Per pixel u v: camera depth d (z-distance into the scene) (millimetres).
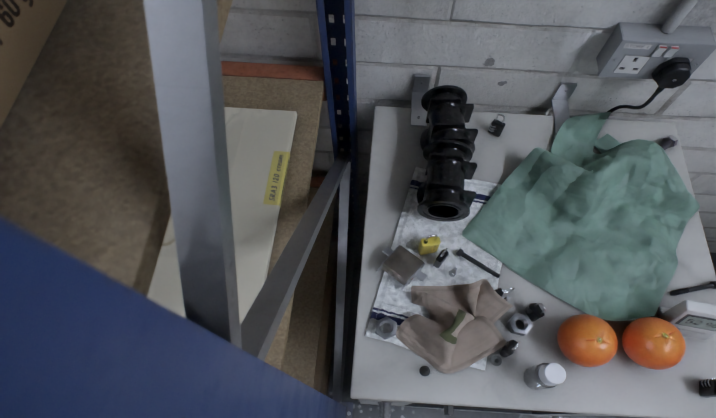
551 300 746
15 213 235
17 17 262
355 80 849
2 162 249
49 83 273
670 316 702
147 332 123
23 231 77
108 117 263
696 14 725
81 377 96
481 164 857
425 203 721
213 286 232
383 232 794
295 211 711
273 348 620
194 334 156
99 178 245
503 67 857
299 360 1022
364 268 765
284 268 440
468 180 837
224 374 192
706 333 706
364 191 1370
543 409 674
